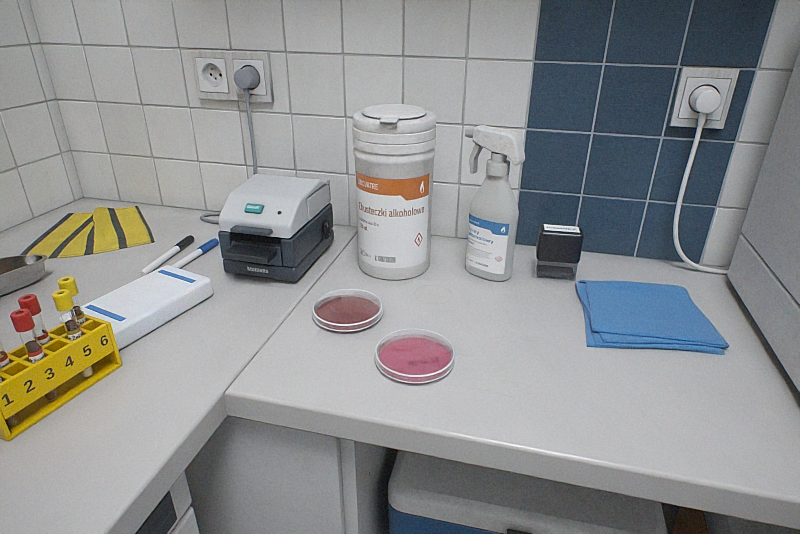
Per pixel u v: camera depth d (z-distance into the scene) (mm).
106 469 481
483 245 789
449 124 863
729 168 789
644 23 735
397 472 733
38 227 974
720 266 856
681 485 482
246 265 791
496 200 755
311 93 896
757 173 782
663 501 496
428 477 724
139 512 465
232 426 630
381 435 548
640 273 833
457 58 816
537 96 810
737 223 820
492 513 680
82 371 581
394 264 791
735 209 813
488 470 736
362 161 740
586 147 825
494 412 552
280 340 663
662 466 490
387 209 751
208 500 708
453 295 767
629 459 498
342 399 568
